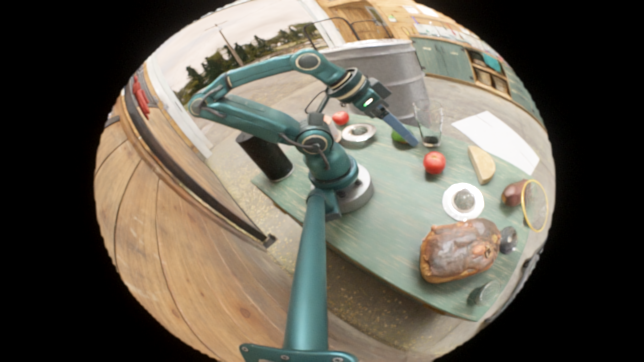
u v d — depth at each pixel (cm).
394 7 120.5
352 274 87.4
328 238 45.4
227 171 199.4
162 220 36.9
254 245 103.6
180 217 50.5
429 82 202.7
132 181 30.9
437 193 42.8
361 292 78.8
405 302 66.9
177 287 20.4
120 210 18.3
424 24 135.2
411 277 32.0
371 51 77.2
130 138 37.9
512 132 98.7
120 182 23.0
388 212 44.6
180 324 10.1
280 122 32.5
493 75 120.1
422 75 94.3
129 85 20.1
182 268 28.2
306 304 10.2
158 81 131.1
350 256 40.3
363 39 293.4
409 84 94.1
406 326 56.0
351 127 67.2
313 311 9.6
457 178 43.0
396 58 79.6
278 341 25.0
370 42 104.2
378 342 51.6
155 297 11.4
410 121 115.5
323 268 15.1
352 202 45.5
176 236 38.1
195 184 73.8
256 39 3163.1
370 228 43.5
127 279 6.8
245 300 37.5
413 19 136.4
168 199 51.3
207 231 64.3
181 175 67.4
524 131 90.7
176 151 85.1
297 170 66.5
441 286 27.7
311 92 287.8
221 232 77.9
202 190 77.2
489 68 116.9
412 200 44.3
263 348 5.1
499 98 135.9
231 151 232.4
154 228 29.9
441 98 166.0
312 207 27.4
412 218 41.2
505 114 115.7
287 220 125.1
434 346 34.9
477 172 40.0
